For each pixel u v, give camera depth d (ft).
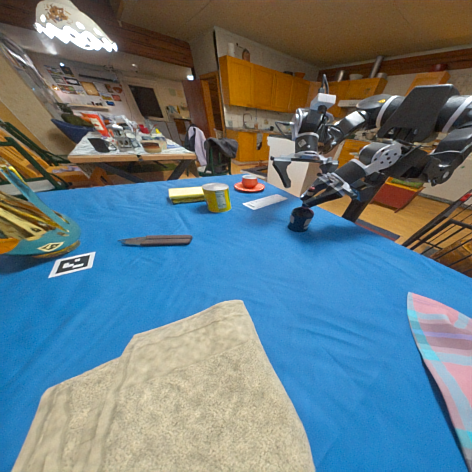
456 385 0.621
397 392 0.629
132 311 0.798
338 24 6.840
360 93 10.278
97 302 0.820
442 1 5.182
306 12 6.307
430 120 1.429
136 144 4.737
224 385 0.539
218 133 13.312
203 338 0.658
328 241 1.426
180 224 1.455
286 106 11.874
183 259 1.109
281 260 1.180
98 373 0.564
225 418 0.482
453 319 0.883
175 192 1.753
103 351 0.659
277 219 1.675
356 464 0.486
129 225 1.380
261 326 0.789
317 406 0.579
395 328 0.836
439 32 6.708
